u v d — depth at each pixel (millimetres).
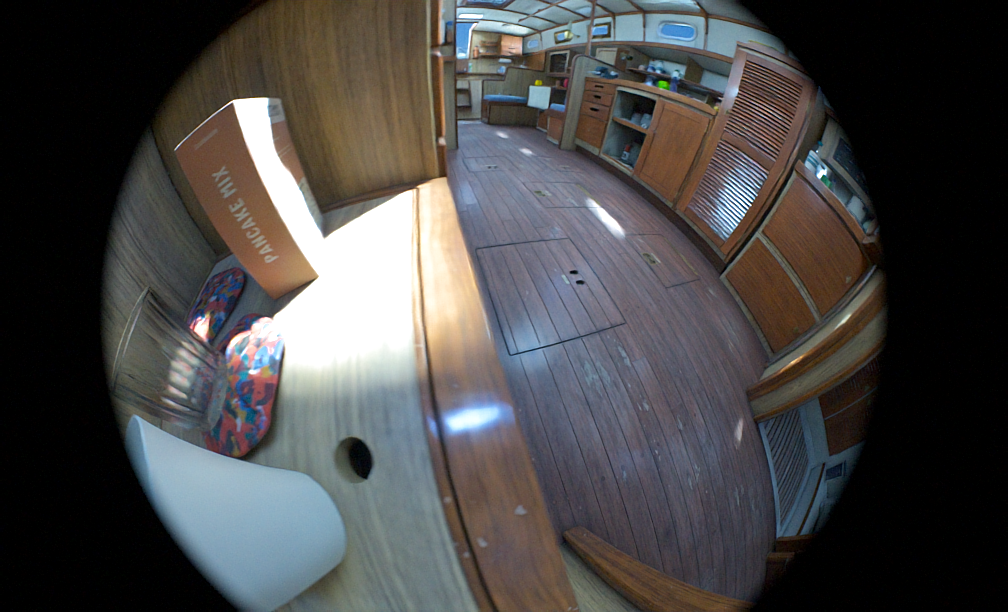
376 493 81
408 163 248
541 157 1699
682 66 740
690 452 431
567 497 402
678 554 235
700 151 753
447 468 98
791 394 288
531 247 901
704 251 1020
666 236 1086
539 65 2351
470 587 54
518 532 75
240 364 91
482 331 140
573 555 265
